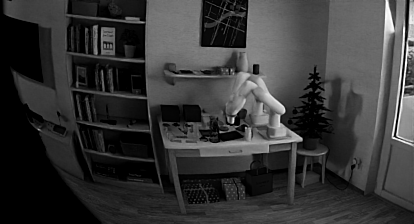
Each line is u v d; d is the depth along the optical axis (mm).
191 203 2068
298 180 2807
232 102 2423
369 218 2075
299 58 3193
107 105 2113
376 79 2651
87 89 1919
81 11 1943
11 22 1513
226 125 2505
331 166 3061
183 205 1862
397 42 2611
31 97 1644
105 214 1226
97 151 1869
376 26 2719
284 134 2371
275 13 3076
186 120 2425
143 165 2294
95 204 1286
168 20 2571
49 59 1902
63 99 1946
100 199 1454
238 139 2217
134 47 2220
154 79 2480
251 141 2209
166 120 2328
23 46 1640
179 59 2608
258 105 2636
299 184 2781
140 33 2408
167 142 1903
